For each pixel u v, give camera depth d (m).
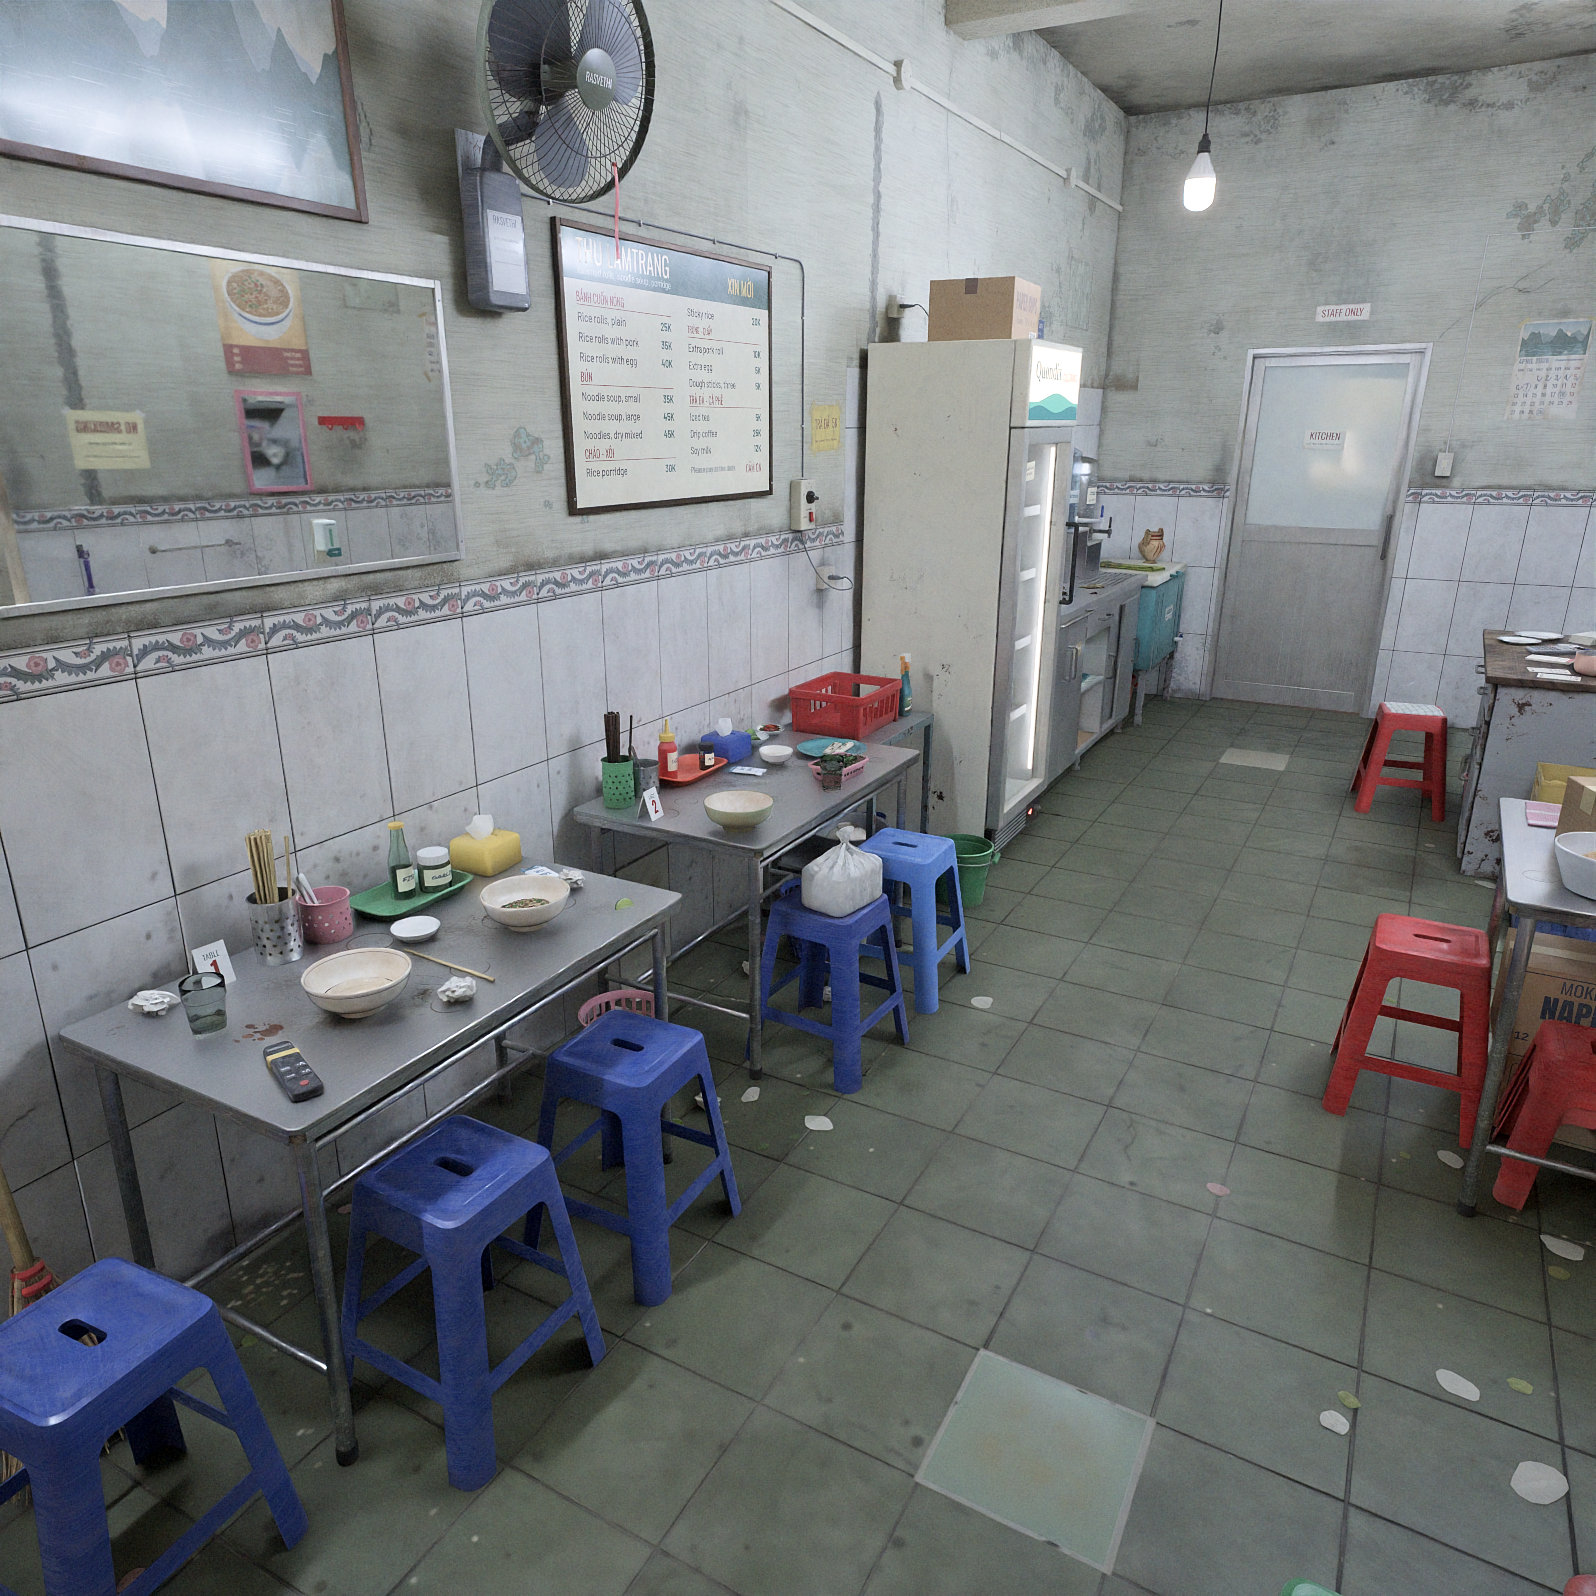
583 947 2.194
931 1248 2.361
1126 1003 3.355
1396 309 6.005
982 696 4.144
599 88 2.201
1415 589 6.303
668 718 3.350
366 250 2.215
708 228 3.155
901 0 3.908
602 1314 2.186
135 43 1.800
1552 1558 1.754
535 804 2.892
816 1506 1.809
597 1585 1.691
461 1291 1.786
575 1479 1.853
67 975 1.930
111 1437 1.937
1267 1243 2.388
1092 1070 3.009
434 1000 1.993
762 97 3.285
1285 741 6.110
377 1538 1.761
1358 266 6.034
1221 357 6.452
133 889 2.004
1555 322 5.711
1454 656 6.302
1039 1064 3.034
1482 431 5.969
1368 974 2.755
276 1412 1.979
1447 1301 2.243
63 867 1.895
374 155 2.201
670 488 3.163
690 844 2.804
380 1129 2.604
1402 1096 2.910
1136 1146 2.697
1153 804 5.096
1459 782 5.430
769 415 3.550
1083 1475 1.865
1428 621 6.315
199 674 2.047
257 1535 1.768
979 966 3.574
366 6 2.143
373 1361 1.900
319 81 2.074
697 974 3.511
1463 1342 2.146
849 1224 2.429
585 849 3.101
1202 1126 2.776
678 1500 1.818
